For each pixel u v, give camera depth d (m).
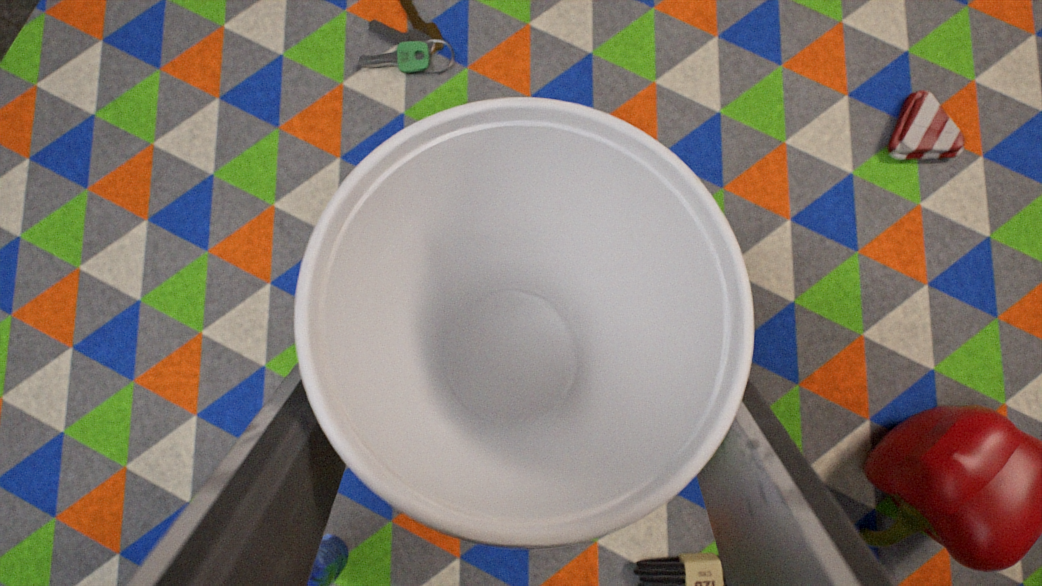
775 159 0.357
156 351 0.350
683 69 0.365
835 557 0.061
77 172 0.365
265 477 0.071
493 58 0.369
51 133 0.368
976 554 0.263
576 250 0.134
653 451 0.090
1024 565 0.326
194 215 0.360
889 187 0.354
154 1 0.378
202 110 0.368
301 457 0.079
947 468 0.274
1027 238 0.348
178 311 0.353
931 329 0.343
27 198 0.363
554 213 0.124
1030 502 0.262
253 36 0.374
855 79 0.362
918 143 0.342
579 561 0.331
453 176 0.106
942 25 0.366
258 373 0.347
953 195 0.352
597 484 0.091
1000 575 0.326
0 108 0.371
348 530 0.335
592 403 0.138
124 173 0.364
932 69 0.362
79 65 0.374
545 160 0.106
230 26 0.375
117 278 0.356
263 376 0.347
